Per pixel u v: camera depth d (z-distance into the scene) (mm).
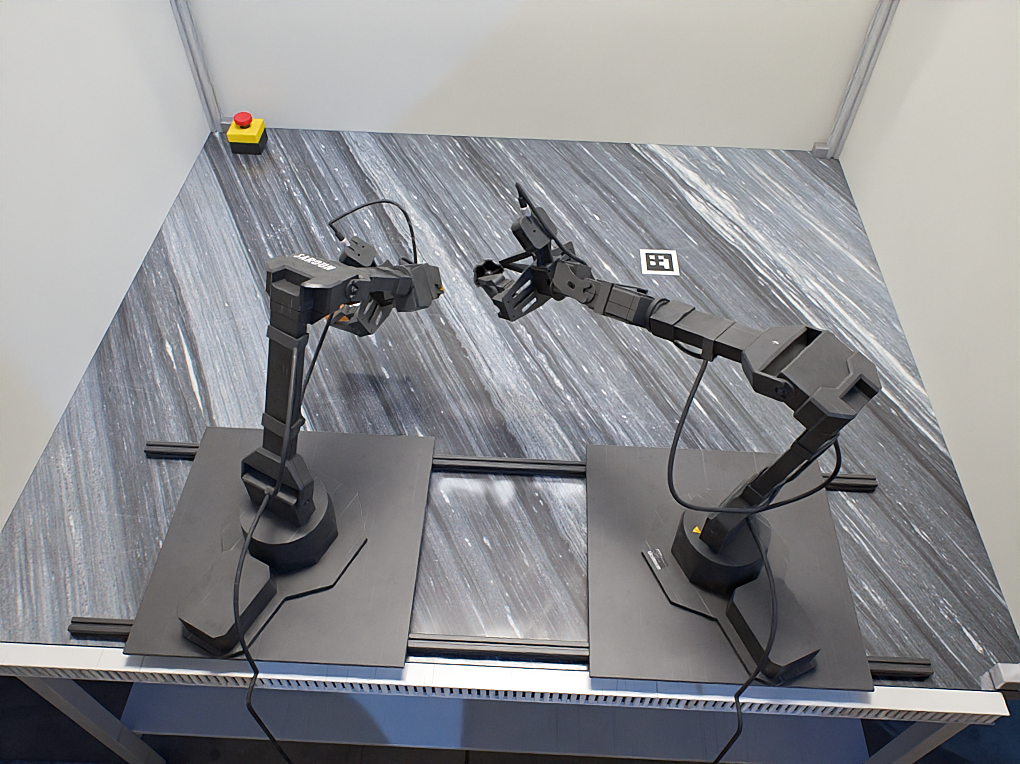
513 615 1134
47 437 1307
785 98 1805
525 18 1690
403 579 1138
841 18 1662
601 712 1602
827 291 1588
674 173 1836
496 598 1150
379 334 1485
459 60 1768
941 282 1387
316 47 1759
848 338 1505
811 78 1766
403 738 1562
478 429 1347
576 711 1603
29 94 1221
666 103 1827
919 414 1389
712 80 1779
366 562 1154
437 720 1585
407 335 1485
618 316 961
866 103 1740
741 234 1698
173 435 1325
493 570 1179
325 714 1588
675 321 935
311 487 1066
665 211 1743
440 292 1265
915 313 1476
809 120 1845
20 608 1125
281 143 1879
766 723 1596
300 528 1096
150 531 1208
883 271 1618
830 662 1074
